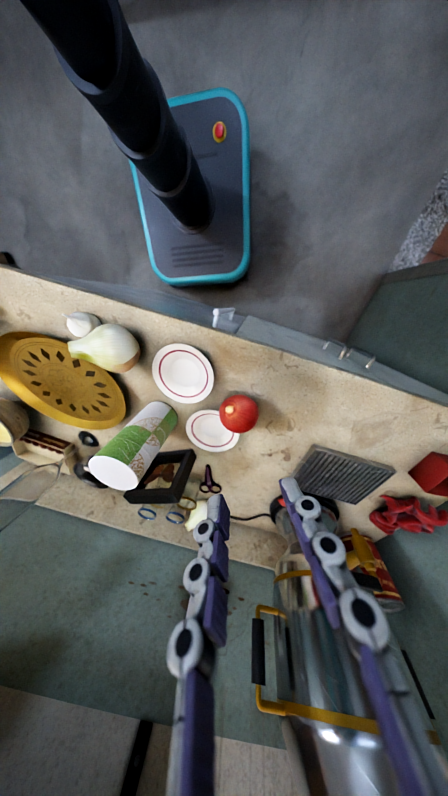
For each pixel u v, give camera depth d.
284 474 0.430
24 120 0.752
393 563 0.485
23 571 0.373
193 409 0.363
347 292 0.945
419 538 0.447
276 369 0.300
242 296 1.018
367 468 0.373
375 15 0.543
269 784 0.260
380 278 0.895
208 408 0.357
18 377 0.372
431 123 0.636
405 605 0.431
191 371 0.315
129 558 0.442
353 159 0.706
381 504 0.447
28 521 0.445
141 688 0.300
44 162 0.816
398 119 0.641
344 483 0.418
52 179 0.845
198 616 0.076
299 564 0.328
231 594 0.437
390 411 0.313
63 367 0.345
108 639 0.333
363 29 0.558
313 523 0.098
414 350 0.617
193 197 0.540
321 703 0.202
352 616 0.062
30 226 0.955
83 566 0.407
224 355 0.299
